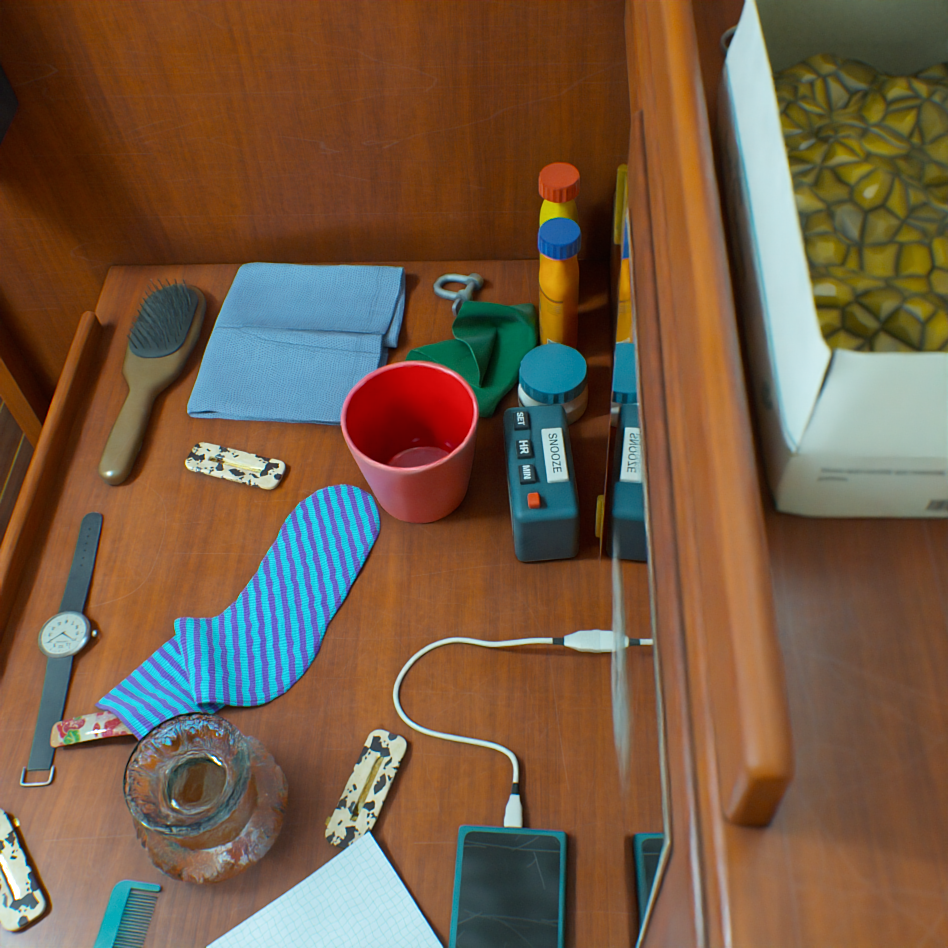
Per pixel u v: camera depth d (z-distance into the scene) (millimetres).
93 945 705
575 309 932
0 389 1208
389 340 987
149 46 891
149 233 1057
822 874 249
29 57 904
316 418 941
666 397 354
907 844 251
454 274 1039
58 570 878
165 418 966
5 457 1987
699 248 323
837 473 287
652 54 435
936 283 331
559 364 914
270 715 792
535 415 856
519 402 937
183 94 927
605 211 1009
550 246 876
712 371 294
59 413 946
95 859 738
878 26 378
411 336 1007
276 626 832
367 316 1014
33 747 786
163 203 1025
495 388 949
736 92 367
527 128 939
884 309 315
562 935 683
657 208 389
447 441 907
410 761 765
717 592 266
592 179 980
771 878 249
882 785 260
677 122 361
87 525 899
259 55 893
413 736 776
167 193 1015
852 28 380
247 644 823
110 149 977
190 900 718
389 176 988
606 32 863
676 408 334
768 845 253
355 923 702
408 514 866
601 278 1037
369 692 798
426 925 694
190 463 925
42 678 821
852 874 248
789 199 297
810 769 263
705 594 286
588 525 873
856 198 345
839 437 278
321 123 945
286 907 711
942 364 262
